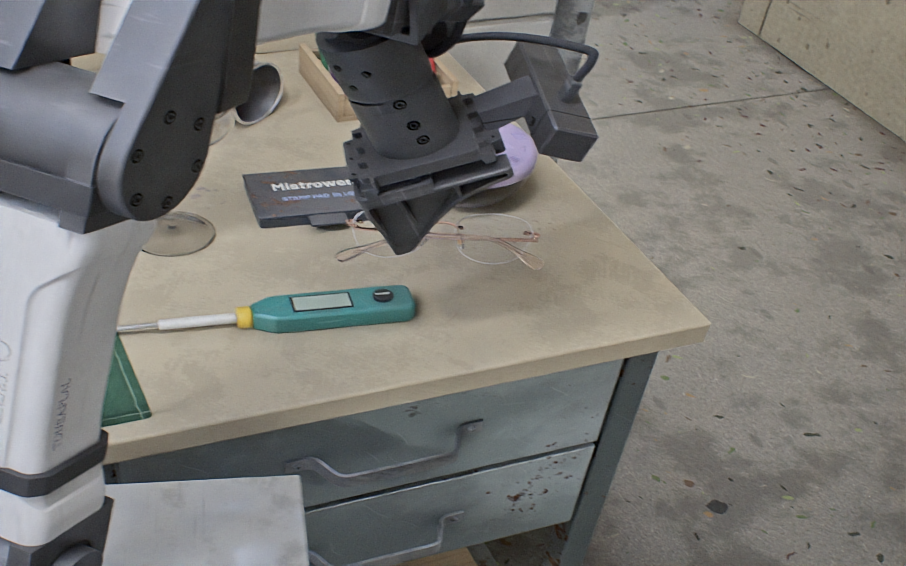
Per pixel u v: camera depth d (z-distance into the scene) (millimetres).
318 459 974
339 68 742
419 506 1096
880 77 3013
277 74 1212
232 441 926
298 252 1049
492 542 1865
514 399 1024
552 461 1123
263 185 1101
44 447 555
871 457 2086
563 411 1066
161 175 502
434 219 845
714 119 3002
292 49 1345
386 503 1072
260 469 966
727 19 3484
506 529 1187
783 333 2341
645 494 1972
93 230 497
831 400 2196
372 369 937
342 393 912
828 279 2497
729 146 2901
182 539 761
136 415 875
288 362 935
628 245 1100
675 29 3401
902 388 2240
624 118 2967
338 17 633
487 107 794
